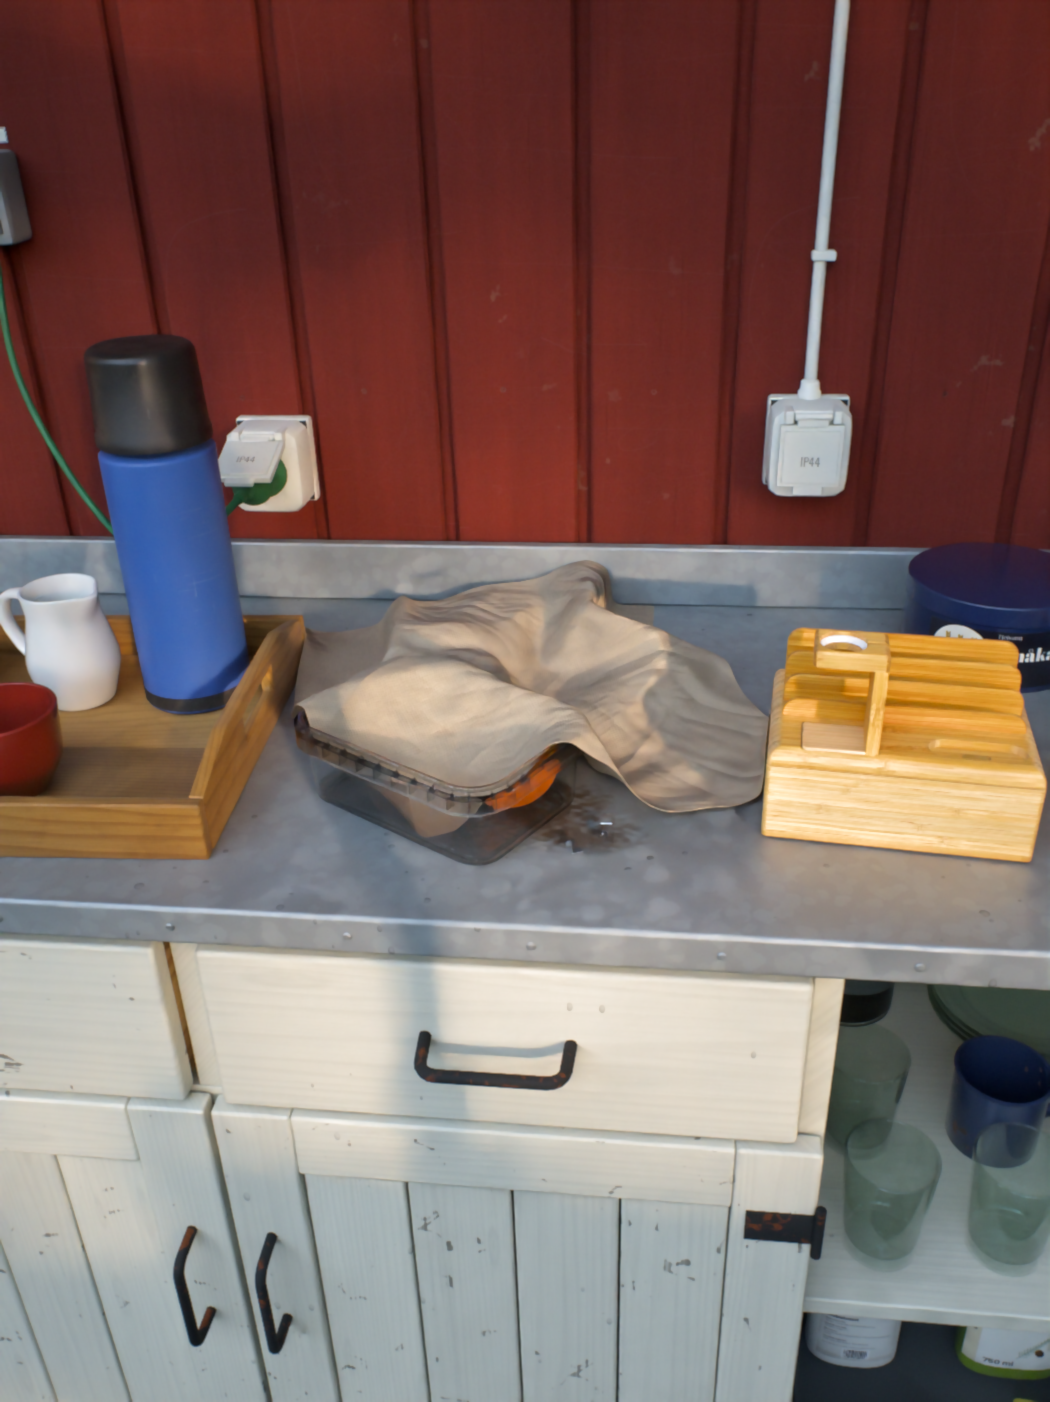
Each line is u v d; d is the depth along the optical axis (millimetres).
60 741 871
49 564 1219
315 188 1041
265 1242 922
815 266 1015
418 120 1008
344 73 995
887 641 761
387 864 801
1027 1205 1005
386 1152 870
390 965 787
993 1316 921
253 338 1110
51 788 882
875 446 1102
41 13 1000
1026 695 982
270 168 1038
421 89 1004
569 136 998
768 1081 796
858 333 1046
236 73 1004
